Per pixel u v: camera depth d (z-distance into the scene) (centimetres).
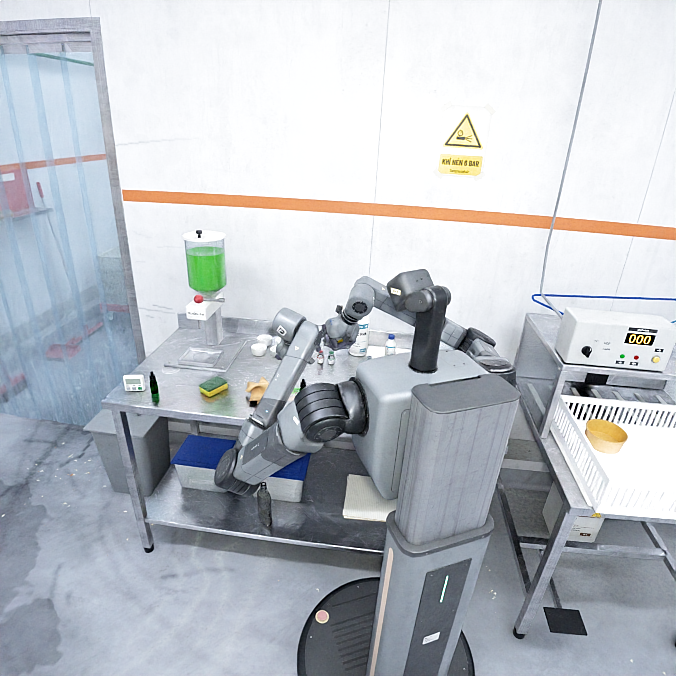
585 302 203.7
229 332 223.4
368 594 162.1
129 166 202.1
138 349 244.1
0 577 184.8
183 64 181.2
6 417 287.0
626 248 191.2
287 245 209.5
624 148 174.8
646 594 191.2
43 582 184.7
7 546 199.2
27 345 350.6
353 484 218.7
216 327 203.1
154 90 186.8
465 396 83.5
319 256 209.9
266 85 181.2
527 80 169.2
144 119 192.5
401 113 179.9
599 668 162.4
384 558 103.2
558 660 165.3
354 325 144.1
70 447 264.6
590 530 212.2
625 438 161.2
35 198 343.7
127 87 187.5
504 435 87.0
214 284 188.5
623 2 154.0
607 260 194.5
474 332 143.3
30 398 308.2
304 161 192.5
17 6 177.7
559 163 180.4
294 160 192.8
